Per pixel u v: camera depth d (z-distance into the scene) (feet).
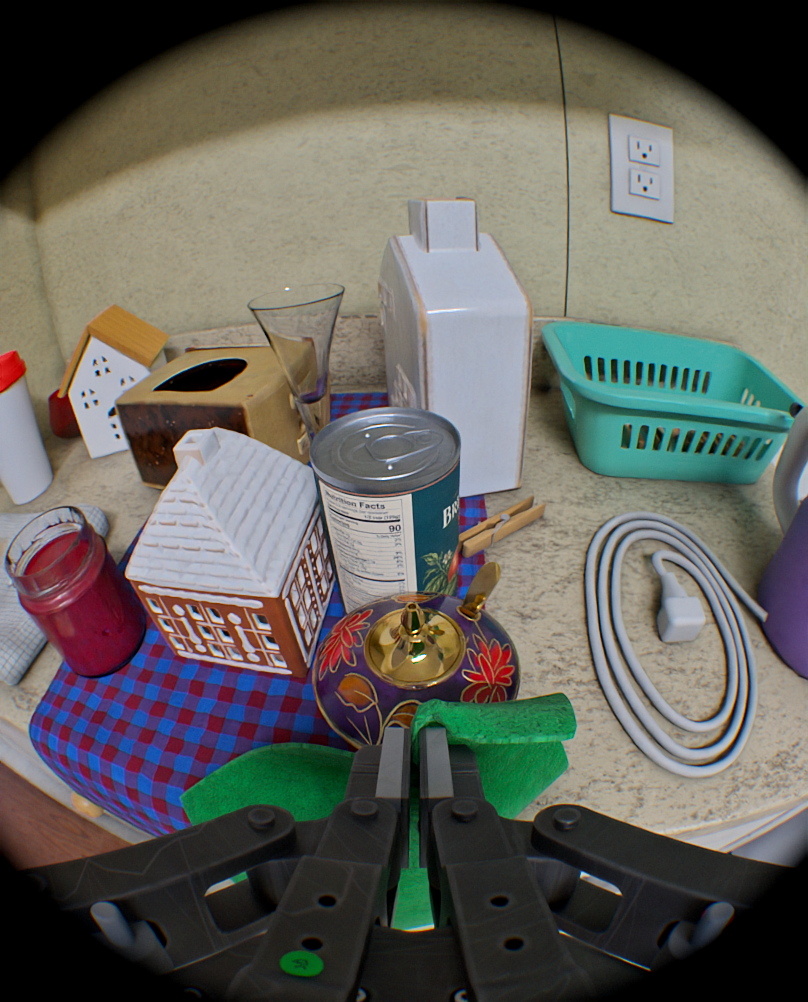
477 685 0.540
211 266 1.478
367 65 0.956
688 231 1.175
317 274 1.486
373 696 0.532
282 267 1.475
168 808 0.588
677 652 0.761
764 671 0.686
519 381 0.964
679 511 1.065
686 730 0.631
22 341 1.449
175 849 0.189
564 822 0.222
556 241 1.312
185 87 0.973
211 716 0.721
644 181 1.084
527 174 1.176
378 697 0.530
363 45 0.897
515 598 0.902
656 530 1.019
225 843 0.205
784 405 1.028
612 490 1.143
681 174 1.041
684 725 0.630
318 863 0.181
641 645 0.786
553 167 1.143
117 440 1.432
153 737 0.677
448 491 0.682
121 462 1.407
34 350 1.540
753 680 0.660
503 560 0.982
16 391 1.093
